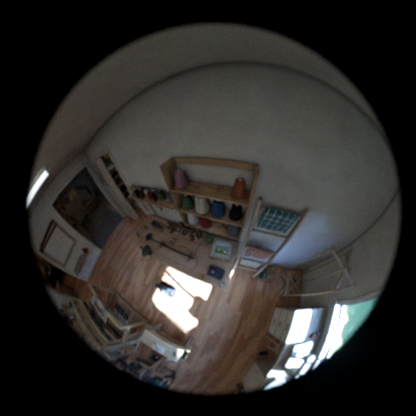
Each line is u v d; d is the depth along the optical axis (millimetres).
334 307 374
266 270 1672
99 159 1210
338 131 205
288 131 366
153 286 1539
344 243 665
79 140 379
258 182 660
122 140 690
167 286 1536
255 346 707
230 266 1132
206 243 1346
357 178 267
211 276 1040
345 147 229
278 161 508
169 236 1428
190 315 1223
